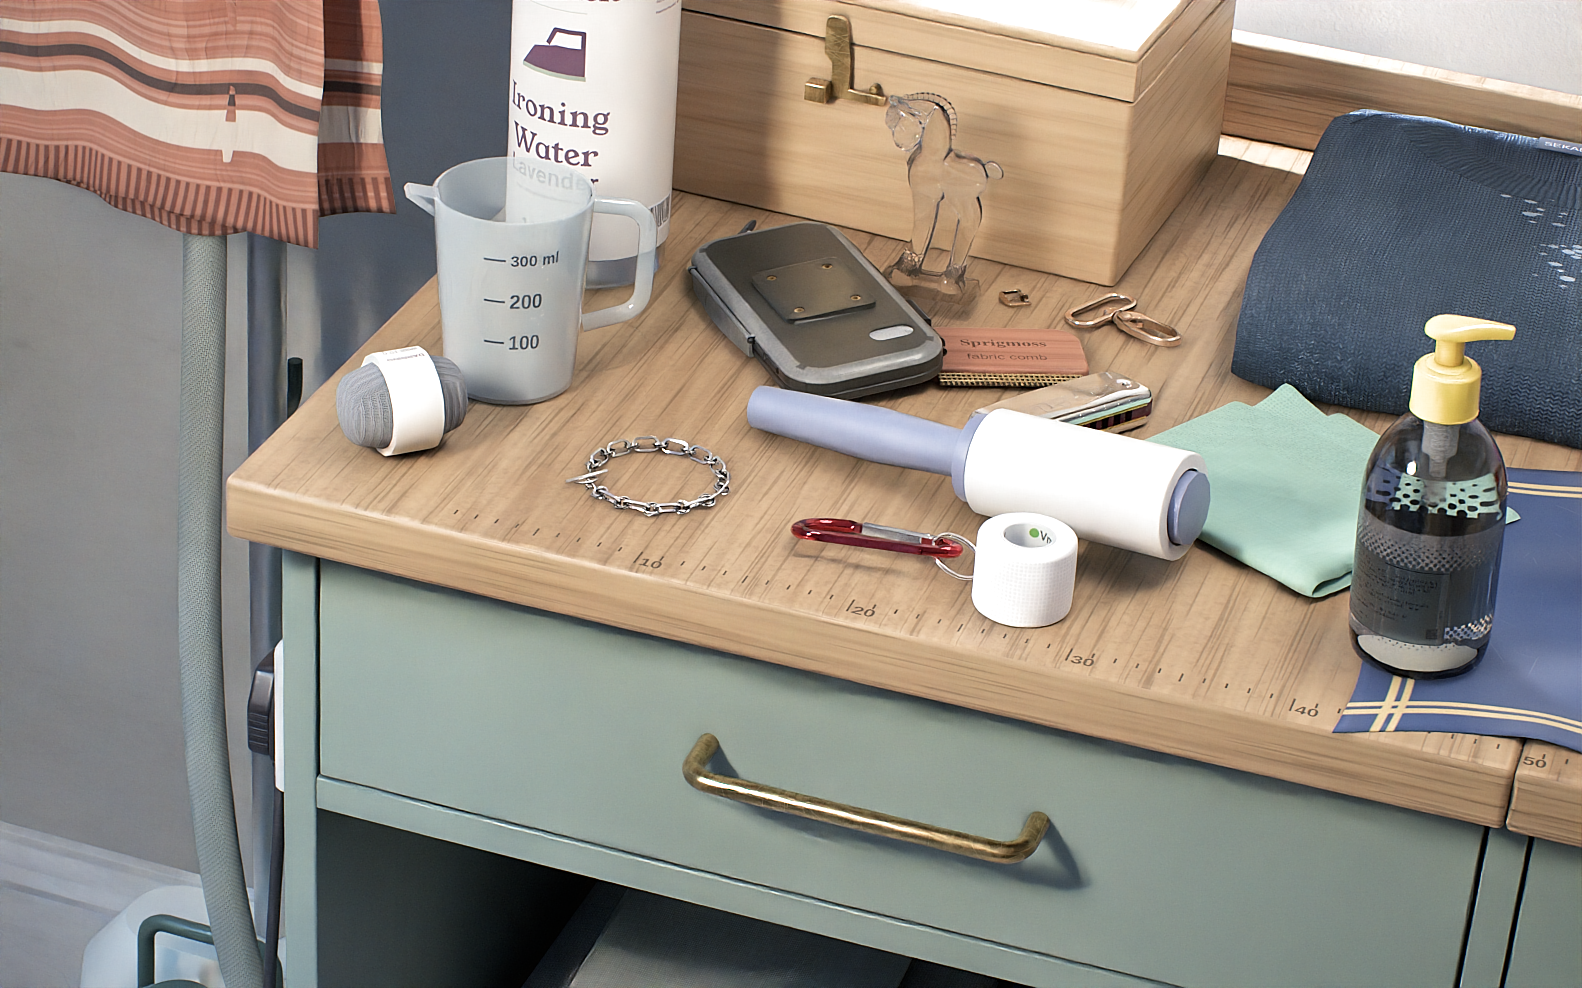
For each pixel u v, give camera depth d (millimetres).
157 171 2093
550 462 1783
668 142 1929
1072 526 1719
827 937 2185
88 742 2708
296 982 1931
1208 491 1716
